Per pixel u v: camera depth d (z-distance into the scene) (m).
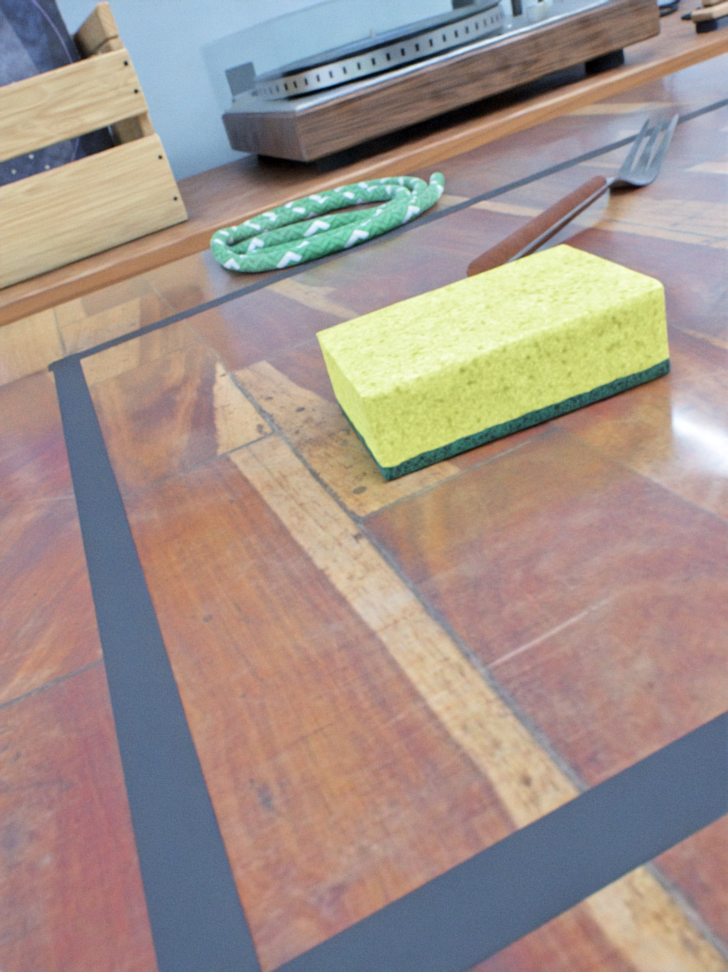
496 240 0.447
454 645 0.186
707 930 0.120
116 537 0.276
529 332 0.247
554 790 0.147
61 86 0.757
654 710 0.156
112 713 0.199
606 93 0.870
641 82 0.879
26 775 0.189
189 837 0.160
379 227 0.521
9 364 0.513
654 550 0.194
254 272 0.538
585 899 0.129
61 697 0.210
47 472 0.343
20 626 0.245
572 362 0.252
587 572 0.195
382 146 0.903
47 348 0.521
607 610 0.182
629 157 0.475
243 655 0.204
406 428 0.249
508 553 0.209
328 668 0.191
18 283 0.808
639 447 0.234
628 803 0.141
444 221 0.513
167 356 0.434
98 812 0.173
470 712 0.168
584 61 0.884
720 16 0.931
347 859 0.147
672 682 0.160
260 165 1.053
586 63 0.934
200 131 1.181
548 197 0.492
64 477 0.333
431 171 0.660
